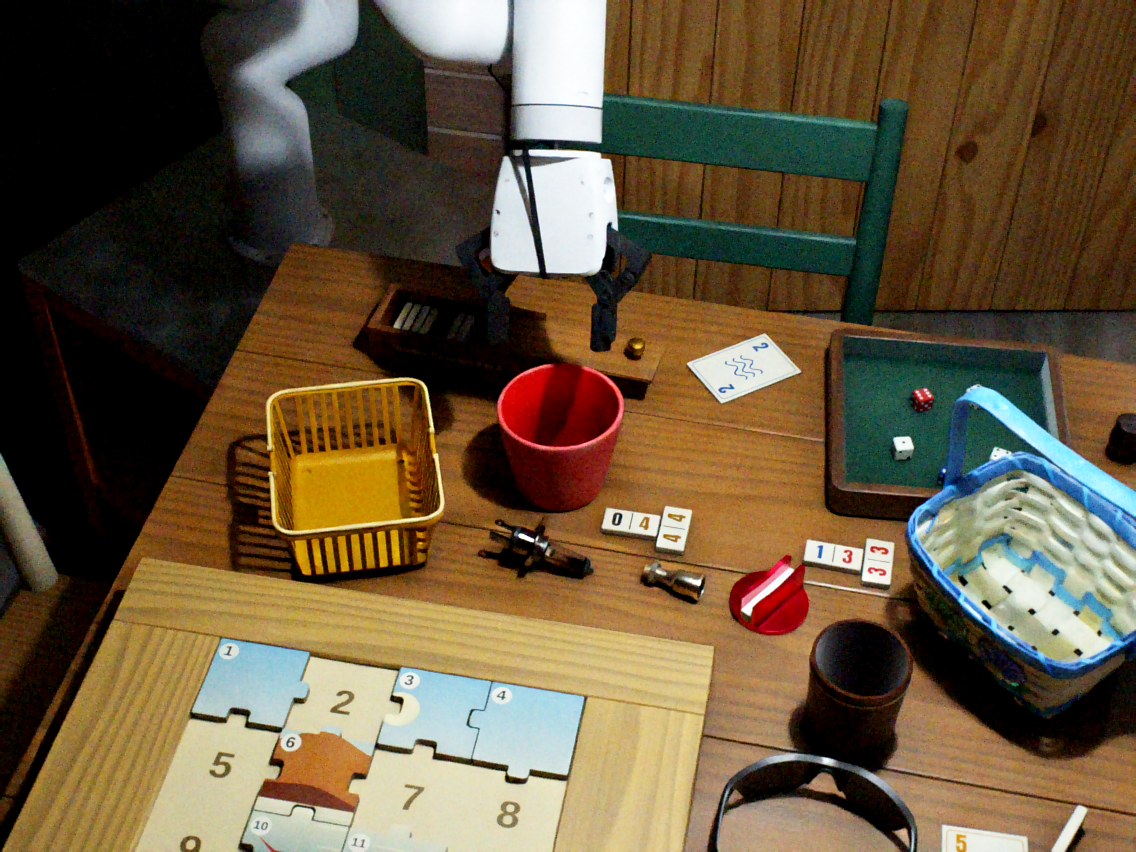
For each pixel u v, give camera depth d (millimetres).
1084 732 1355
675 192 2632
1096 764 1334
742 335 1689
